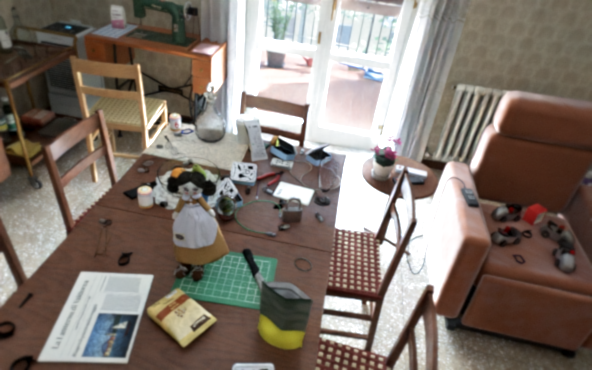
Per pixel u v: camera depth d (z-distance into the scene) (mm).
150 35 3247
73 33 3254
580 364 2260
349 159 3637
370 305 2110
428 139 3525
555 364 2240
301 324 1208
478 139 3314
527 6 2912
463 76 3217
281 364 1211
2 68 2746
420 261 2734
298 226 1683
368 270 1974
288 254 1555
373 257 2043
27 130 3178
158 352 1204
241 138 2097
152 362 1179
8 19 3129
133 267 1437
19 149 2936
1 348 1176
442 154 3472
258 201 1784
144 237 1553
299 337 1236
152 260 1470
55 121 3302
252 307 1350
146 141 2864
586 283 2047
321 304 1391
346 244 2094
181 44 3166
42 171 3084
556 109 2177
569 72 3080
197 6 3296
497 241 2172
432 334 1255
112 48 3238
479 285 2082
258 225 1664
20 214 2716
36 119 3202
